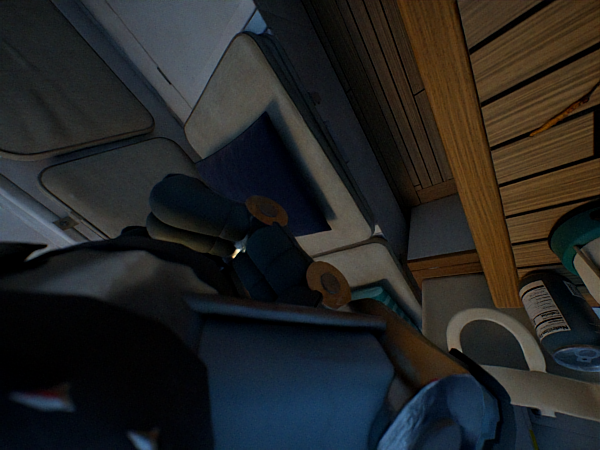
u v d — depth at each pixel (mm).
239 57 466
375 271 847
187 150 796
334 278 62
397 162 990
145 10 581
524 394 544
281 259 59
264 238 61
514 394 556
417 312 929
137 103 649
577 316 238
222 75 503
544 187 238
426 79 215
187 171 716
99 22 650
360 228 658
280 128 532
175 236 63
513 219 271
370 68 804
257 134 475
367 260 824
